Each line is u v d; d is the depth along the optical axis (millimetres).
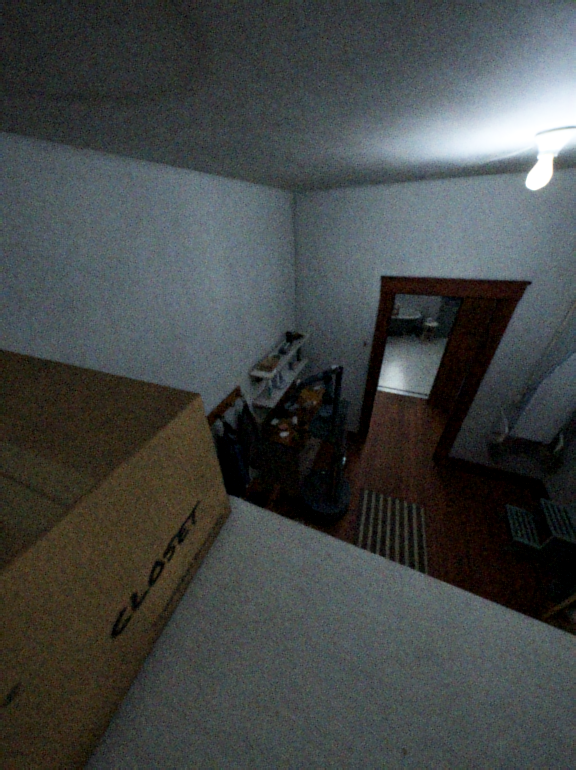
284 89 514
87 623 226
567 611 1759
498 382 2446
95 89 486
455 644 314
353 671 298
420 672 295
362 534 2510
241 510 469
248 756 253
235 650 316
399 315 6772
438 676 292
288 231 2356
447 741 256
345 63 436
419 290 2299
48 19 320
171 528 313
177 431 294
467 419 2754
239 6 312
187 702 282
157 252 1153
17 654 178
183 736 264
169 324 1290
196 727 268
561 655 303
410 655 307
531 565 2247
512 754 249
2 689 173
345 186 2110
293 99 558
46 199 774
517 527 2304
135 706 281
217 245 1509
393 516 2651
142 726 270
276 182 1744
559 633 319
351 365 2977
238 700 282
